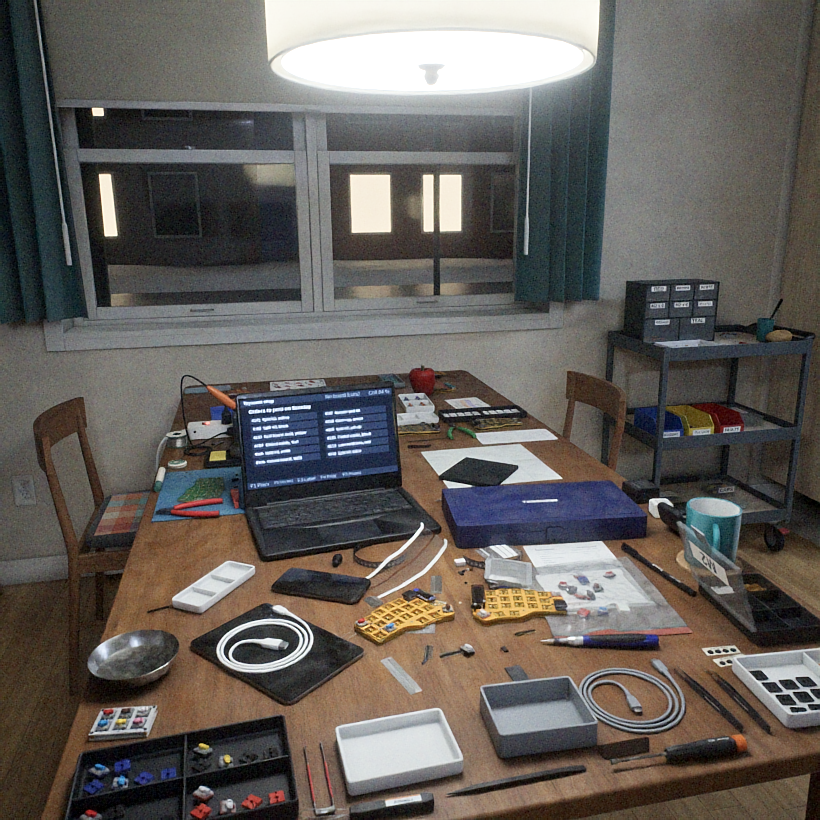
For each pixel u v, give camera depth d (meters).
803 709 0.836
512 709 0.842
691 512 1.157
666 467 3.221
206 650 0.957
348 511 1.387
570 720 0.823
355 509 1.397
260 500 1.419
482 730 0.814
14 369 2.541
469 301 3.014
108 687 0.897
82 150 2.573
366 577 1.157
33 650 2.295
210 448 1.812
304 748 0.790
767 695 0.843
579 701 0.827
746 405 3.234
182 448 1.820
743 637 0.987
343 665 0.923
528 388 2.984
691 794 0.752
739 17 2.803
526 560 1.211
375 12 0.727
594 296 2.813
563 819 0.723
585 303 2.949
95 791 0.720
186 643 0.987
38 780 1.766
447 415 2.064
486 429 1.943
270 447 1.422
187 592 1.104
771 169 2.985
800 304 3.022
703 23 2.778
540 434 1.898
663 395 2.609
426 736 0.800
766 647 0.964
